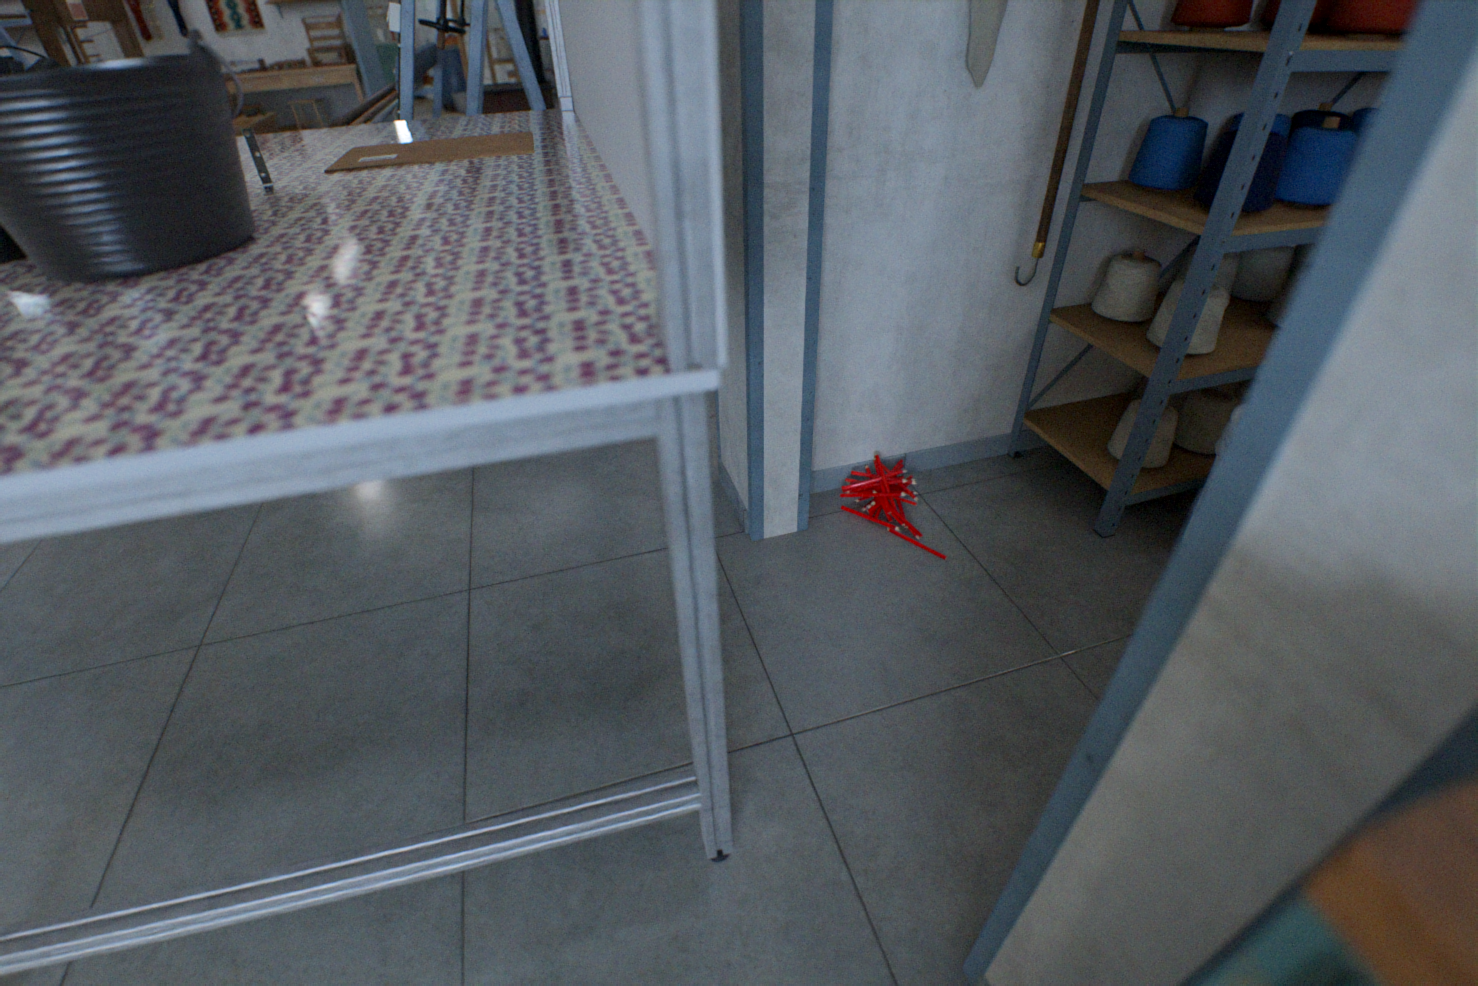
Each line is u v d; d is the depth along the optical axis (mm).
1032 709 1289
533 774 1208
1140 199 1430
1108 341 1572
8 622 1538
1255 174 1251
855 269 1527
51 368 597
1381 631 339
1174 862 512
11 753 1250
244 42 7214
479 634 1483
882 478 1765
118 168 732
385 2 10621
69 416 519
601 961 964
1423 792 330
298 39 7344
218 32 7092
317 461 527
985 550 1661
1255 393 382
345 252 855
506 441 553
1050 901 694
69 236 752
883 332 1646
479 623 1510
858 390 1725
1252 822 437
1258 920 442
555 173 1213
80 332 667
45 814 1150
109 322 687
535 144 1487
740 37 1088
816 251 1315
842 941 977
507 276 752
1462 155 270
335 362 582
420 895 1042
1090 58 1396
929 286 1608
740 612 1517
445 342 608
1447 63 267
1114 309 1624
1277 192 1364
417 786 1193
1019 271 1656
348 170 1327
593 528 1772
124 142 724
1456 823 211
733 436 1698
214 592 1609
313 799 1174
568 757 1235
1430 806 217
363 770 1220
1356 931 212
